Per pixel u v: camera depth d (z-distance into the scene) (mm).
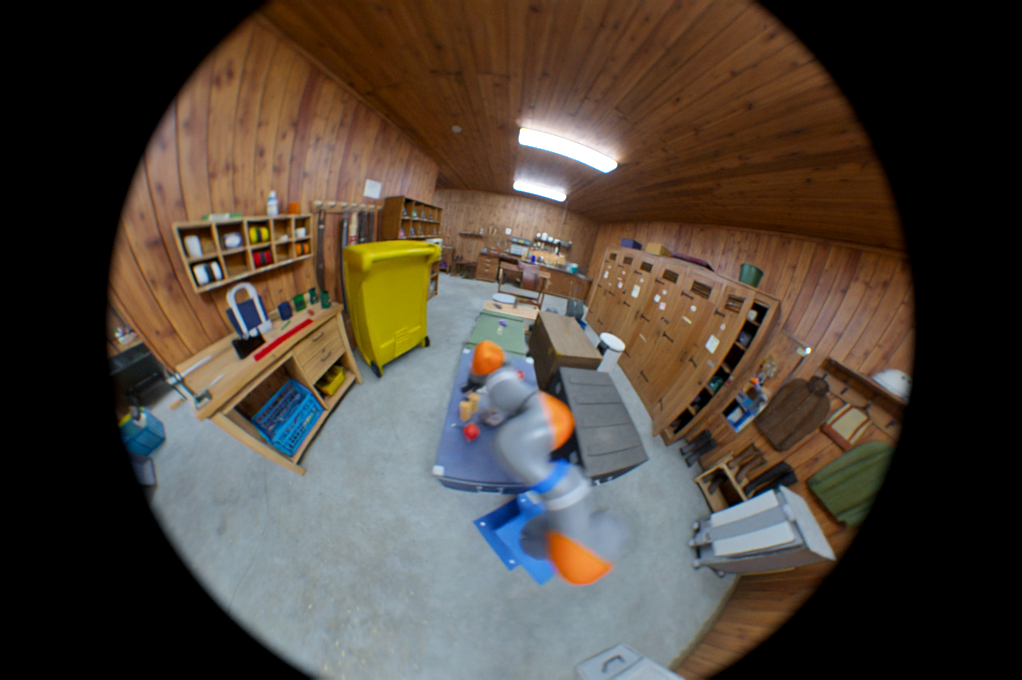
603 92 347
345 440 722
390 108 517
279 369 487
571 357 1481
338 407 917
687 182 778
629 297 2634
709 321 1021
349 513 302
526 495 820
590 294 5251
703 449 785
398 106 528
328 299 805
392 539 301
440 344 2225
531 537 301
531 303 3570
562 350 1521
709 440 775
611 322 3118
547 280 3381
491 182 3435
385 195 1422
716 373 1047
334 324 869
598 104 480
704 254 1319
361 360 1513
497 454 339
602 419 920
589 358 1507
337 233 953
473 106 735
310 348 621
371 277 1040
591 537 152
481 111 820
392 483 643
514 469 304
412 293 1553
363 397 1149
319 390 817
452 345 2272
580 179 2154
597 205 3184
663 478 794
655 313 1962
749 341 557
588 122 738
